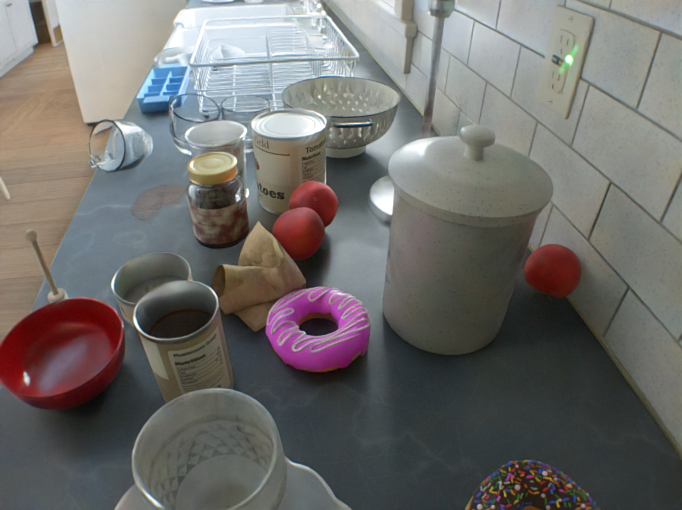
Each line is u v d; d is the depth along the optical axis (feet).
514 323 1.653
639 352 1.408
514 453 1.252
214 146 1.987
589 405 1.374
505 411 1.363
